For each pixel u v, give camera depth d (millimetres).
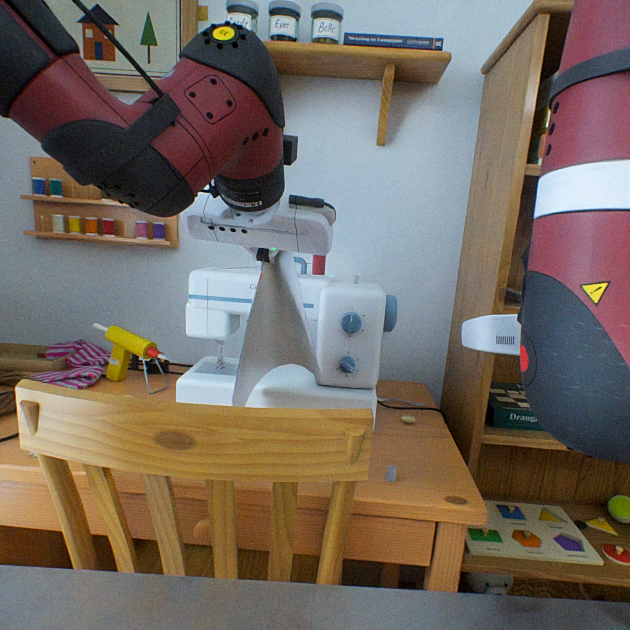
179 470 535
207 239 622
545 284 322
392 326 838
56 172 1107
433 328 1158
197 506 684
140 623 454
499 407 918
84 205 1121
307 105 1057
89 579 504
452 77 1028
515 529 1058
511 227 789
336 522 596
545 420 338
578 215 301
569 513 1154
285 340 768
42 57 294
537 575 944
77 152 328
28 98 305
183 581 511
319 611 483
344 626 467
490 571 948
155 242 1088
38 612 458
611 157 287
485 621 485
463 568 949
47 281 1184
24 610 459
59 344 1135
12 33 284
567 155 309
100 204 1076
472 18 1000
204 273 818
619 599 1268
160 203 369
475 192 1001
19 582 493
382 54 892
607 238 290
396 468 692
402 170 1078
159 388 1001
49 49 301
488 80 969
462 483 699
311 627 463
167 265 1158
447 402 1099
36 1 297
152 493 569
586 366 299
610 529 1089
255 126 417
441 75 974
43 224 1137
